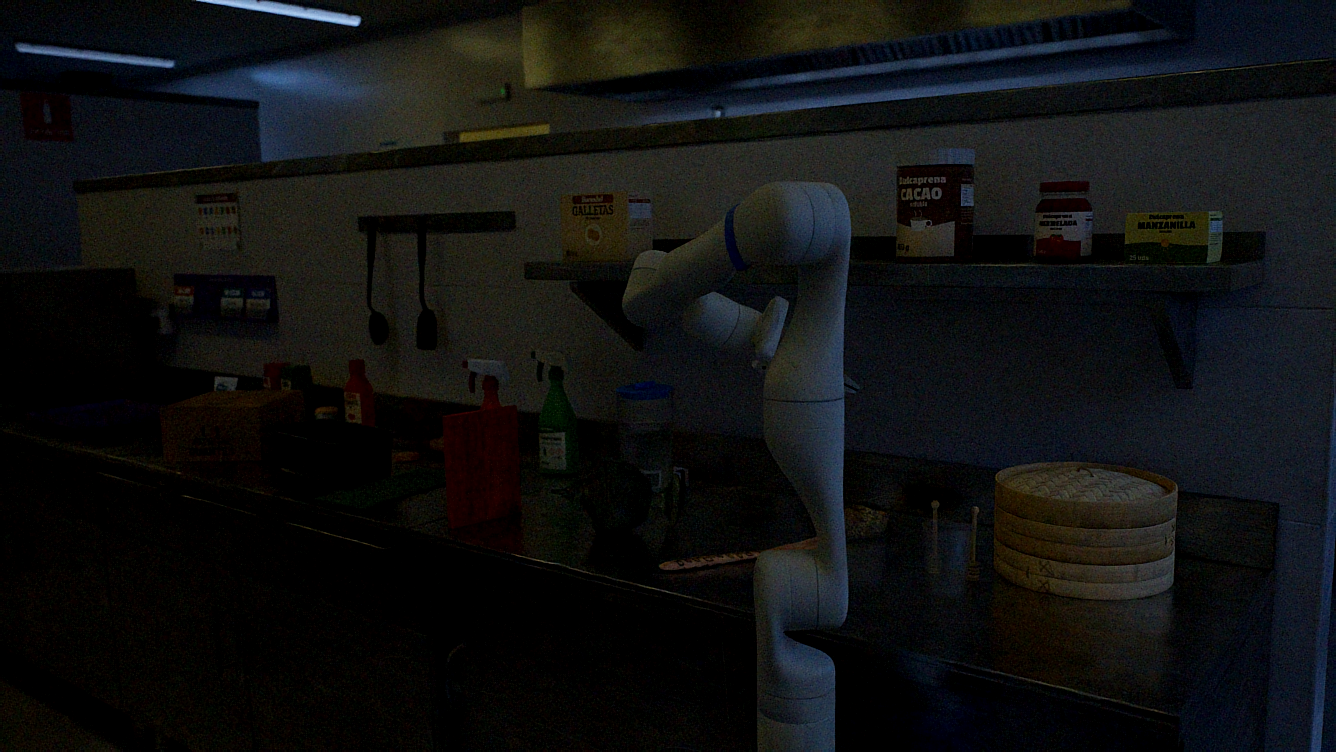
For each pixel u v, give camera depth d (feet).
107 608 9.151
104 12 23.401
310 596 7.185
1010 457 6.010
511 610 6.073
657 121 21.006
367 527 6.496
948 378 6.177
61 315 10.909
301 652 7.330
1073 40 15.583
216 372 11.031
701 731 5.312
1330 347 4.990
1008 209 5.835
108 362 11.312
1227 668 4.392
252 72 29.286
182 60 29.950
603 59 17.480
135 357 11.533
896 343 6.351
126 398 11.575
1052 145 5.648
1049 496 4.964
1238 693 4.634
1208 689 4.087
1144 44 15.215
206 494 7.651
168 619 8.482
